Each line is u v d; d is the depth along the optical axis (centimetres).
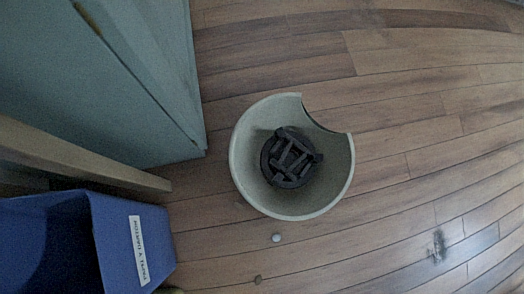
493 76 81.4
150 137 49.1
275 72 79.8
